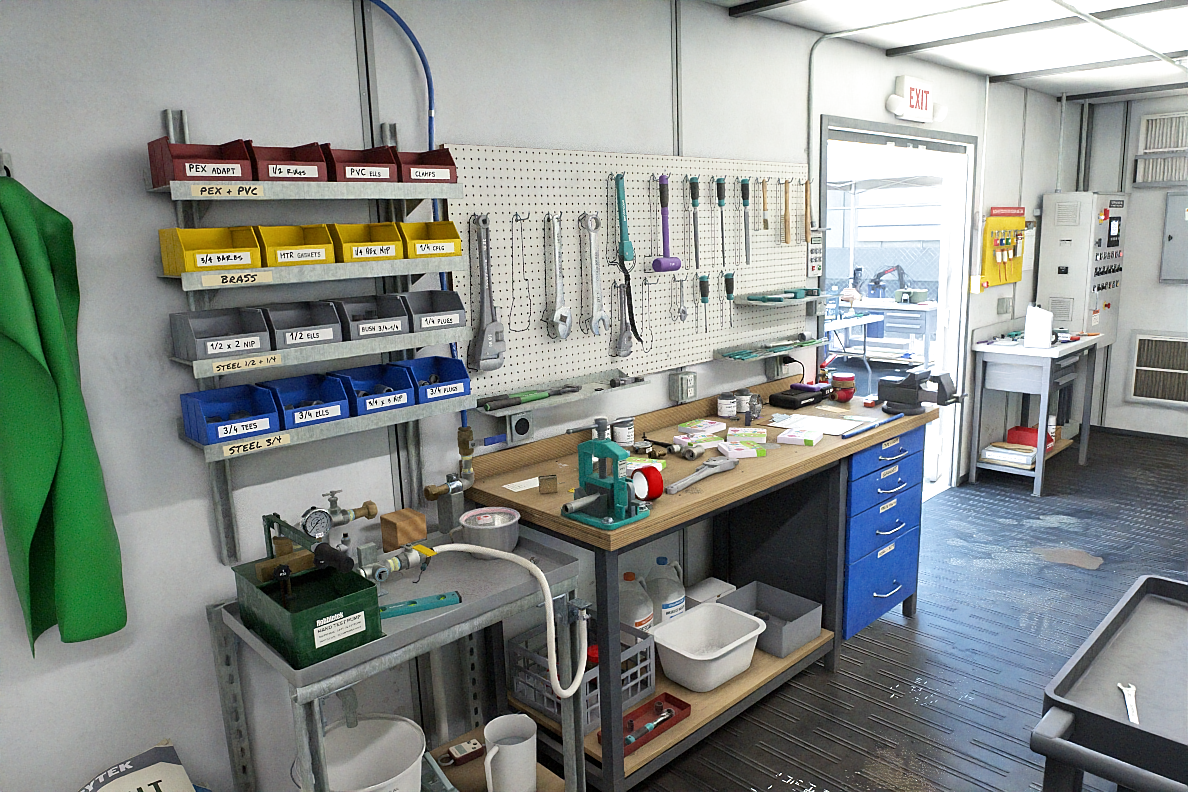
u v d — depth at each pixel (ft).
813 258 11.746
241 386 6.380
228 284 5.701
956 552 13.312
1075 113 18.993
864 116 12.470
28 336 5.042
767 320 11.207
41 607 5.678
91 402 5.778
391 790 6.215
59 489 5.312
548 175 8.278
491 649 8.364
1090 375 17.313
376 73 6.958
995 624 10.886
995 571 12.530
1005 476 17.129
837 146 28.547
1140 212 18.963
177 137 5.935
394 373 7.051
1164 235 18.385
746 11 9.822
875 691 9.443
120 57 5.626
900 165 24.747
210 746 6.675
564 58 8.338
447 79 7.439
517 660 8.598
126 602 6.099
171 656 6.375
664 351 9.824
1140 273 19.172
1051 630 10.656
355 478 7.304
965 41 11.786
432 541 7.348
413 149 7.293
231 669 6.482
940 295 16.142
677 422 10.185
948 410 16.425
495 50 7.754
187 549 6.366
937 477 16.912
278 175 5.865
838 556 9.552
